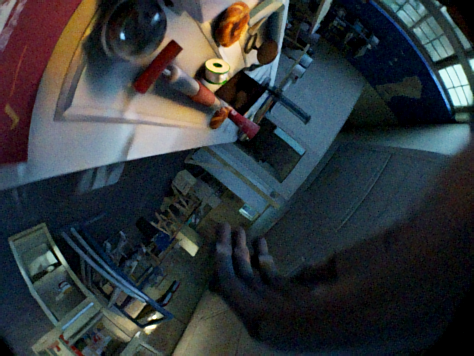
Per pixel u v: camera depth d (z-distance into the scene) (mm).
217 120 654
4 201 295
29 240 486
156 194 3036
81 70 120
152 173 2287
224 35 262
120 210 1999
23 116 52
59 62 88
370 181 2114
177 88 277
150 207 3193
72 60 101
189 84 289
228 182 3385
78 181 983
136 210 2569
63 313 488
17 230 410
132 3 87
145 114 295
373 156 2340
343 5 1413
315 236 2757
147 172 2118
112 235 2178
